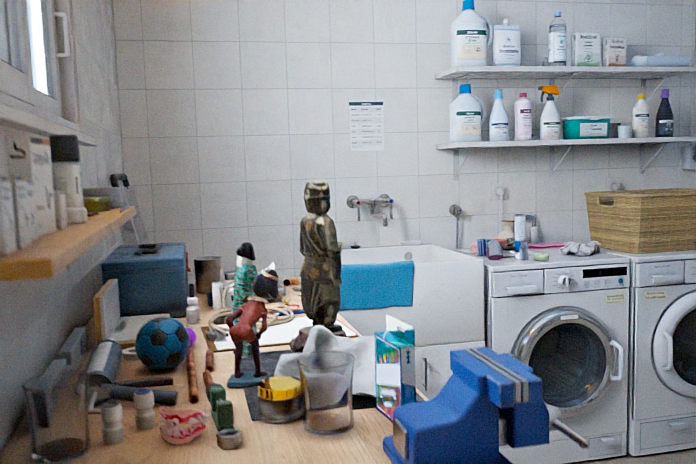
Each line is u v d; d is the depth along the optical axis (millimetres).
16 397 979
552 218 3193
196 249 2834
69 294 1429
